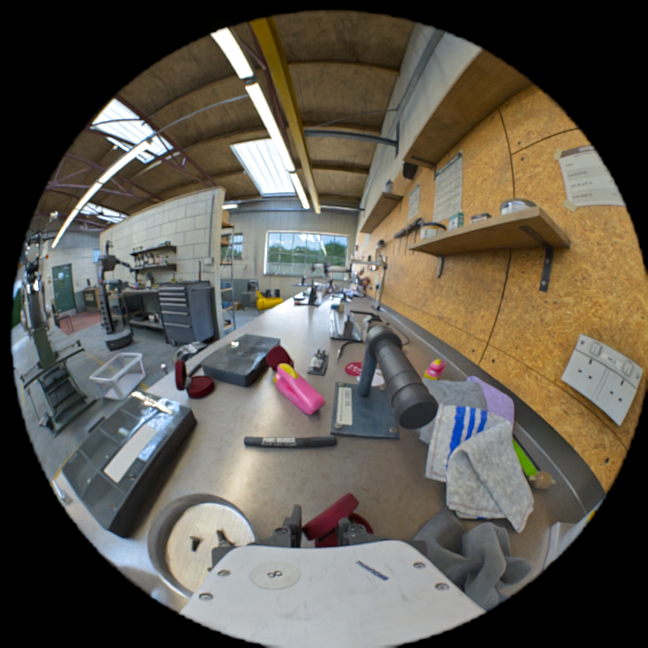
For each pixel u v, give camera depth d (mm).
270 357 357
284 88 412
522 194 182
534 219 121
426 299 699
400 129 872
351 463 188
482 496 105
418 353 574
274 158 2290
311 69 564
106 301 1279
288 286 4569
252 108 1065
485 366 346
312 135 995
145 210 1545
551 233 119
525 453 147
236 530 82
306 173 1558
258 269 4400
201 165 2005
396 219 1095
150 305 2176
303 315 924
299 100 1043
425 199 659
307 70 575
